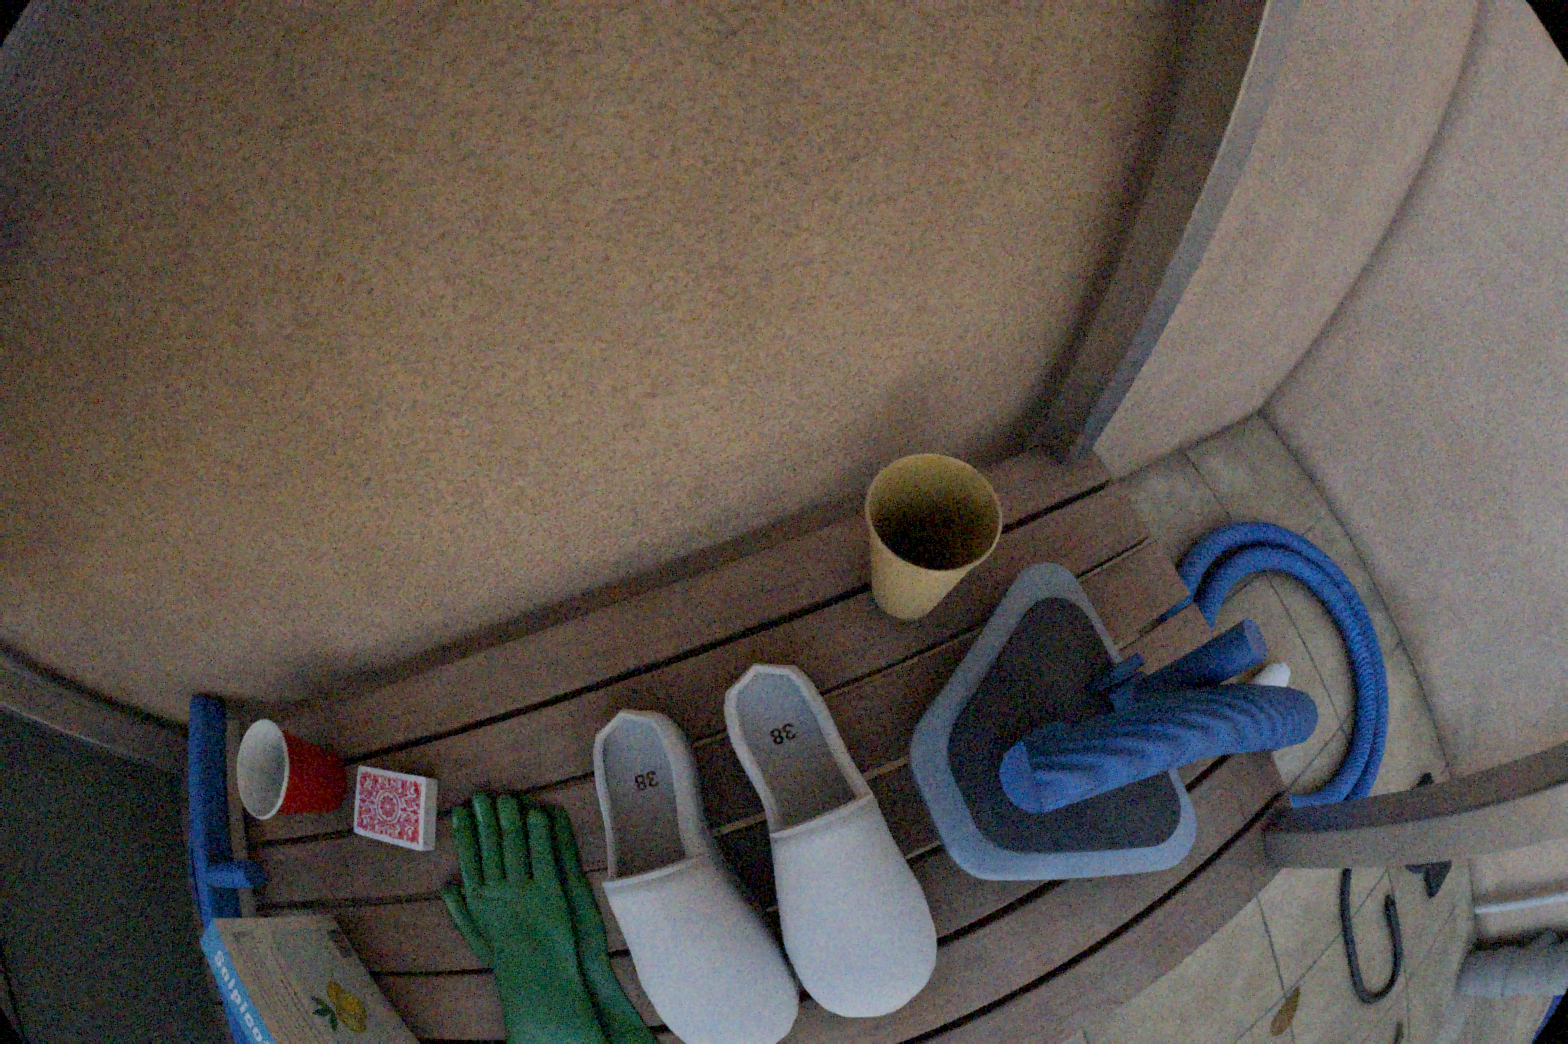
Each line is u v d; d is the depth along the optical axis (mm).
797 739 331
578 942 284
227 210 103
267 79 77
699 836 291
